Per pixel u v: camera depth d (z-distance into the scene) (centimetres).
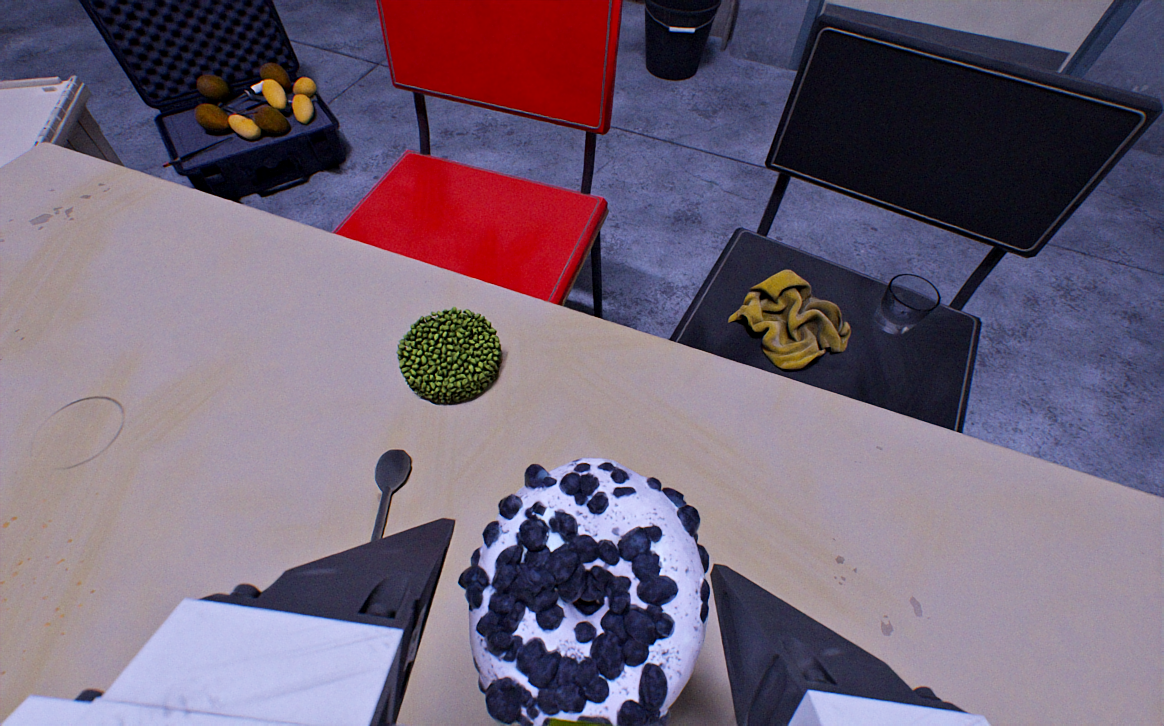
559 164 183.6
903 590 37.7
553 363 47.6
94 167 60.5
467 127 194.0
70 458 41.0
